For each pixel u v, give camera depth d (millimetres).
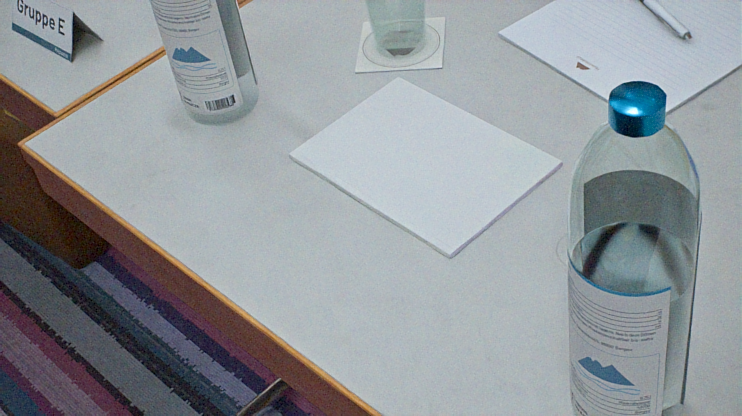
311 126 1080
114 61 1211
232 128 1095
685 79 1046
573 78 1070
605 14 1140
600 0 1159
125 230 1020
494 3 1191
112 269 2042
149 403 1801
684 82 1043
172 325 1919
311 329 890
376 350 865
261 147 1067
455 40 1152
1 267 2088
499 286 895
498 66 1109
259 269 947
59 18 1213
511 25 1148
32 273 2064
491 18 1172
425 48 1145
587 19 1138
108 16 1281
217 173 1048
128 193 1045
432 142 1028
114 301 1981
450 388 828
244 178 1037
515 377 827
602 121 1026
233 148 1072
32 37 1260
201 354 1862
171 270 986
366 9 1217
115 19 1274
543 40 1122
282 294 922
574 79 1069
